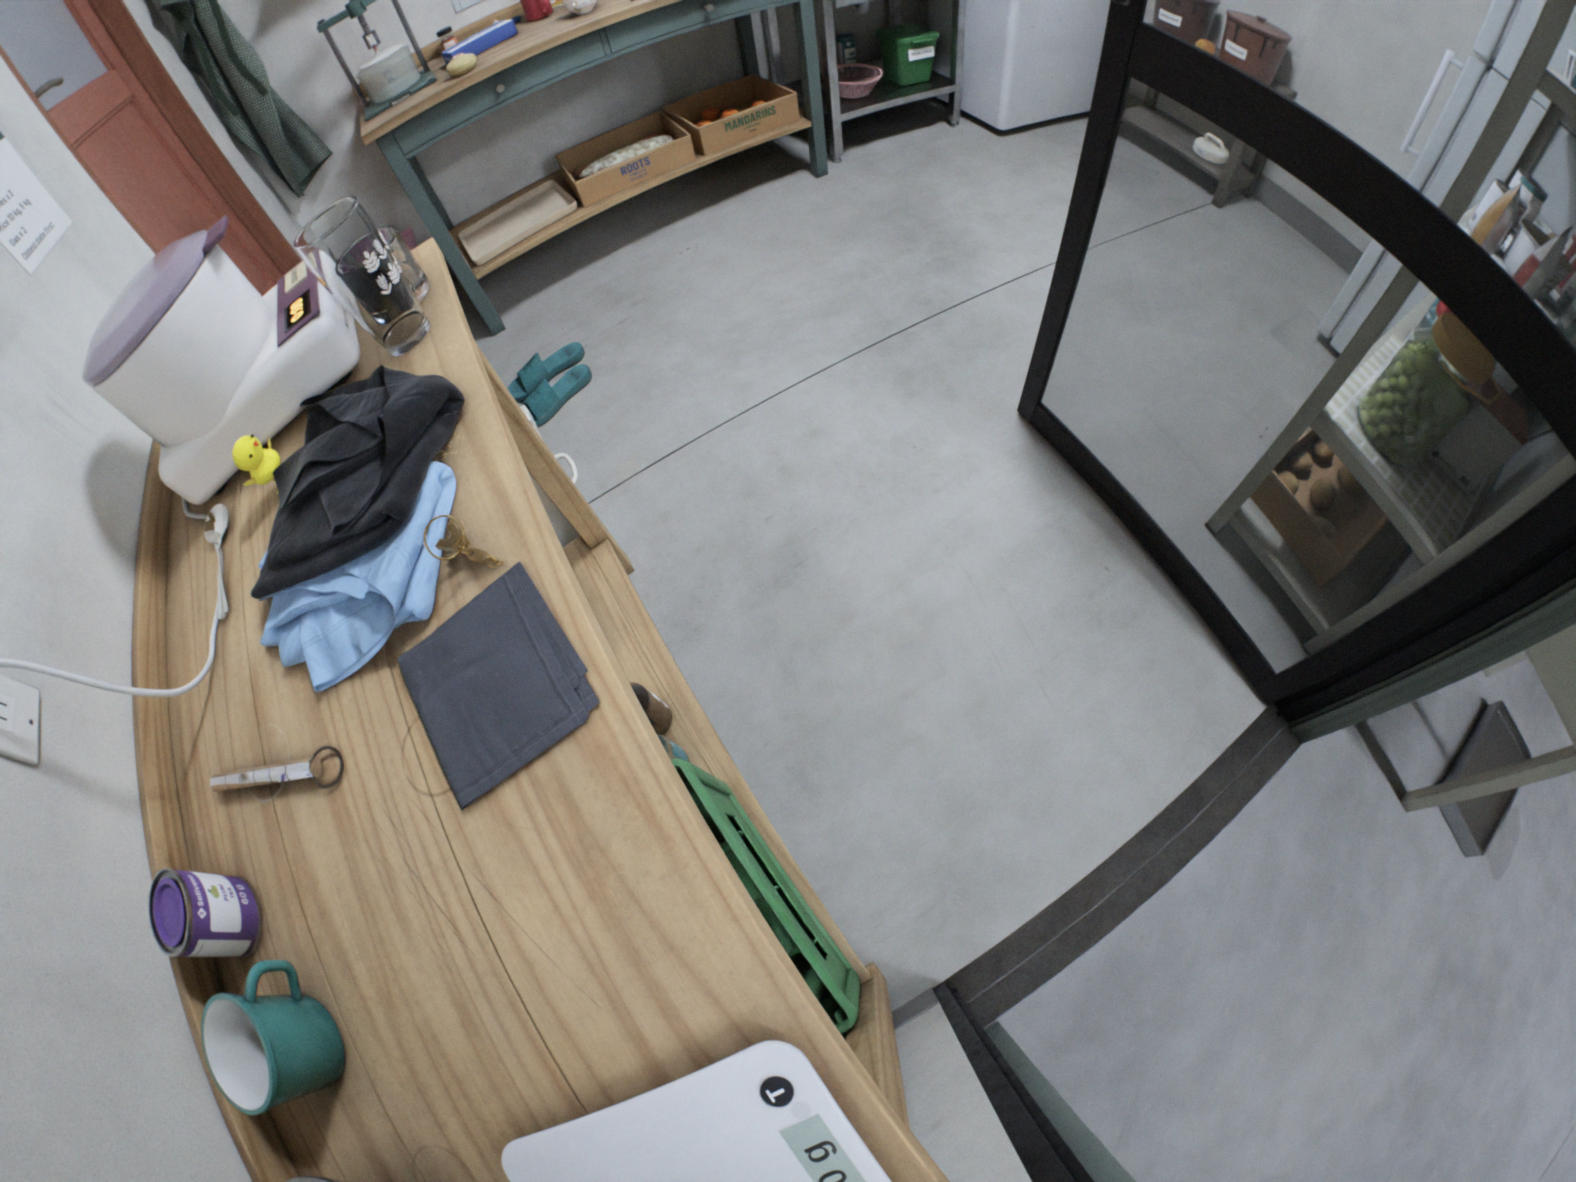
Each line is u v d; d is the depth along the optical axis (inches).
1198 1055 35.13
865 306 64.19
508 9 47.39
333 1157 10.35
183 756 15.39
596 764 14.40
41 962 6.60
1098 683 47.13
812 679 49.42
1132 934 39.68
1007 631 49.44
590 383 63.56
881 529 53.76
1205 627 47.84
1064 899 41.26
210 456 17.99
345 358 19.91
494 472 18.02
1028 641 48.97
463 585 16.61
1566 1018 25.45
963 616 50.24
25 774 8.79
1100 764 44.78
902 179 73.92
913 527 53.57
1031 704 47.08
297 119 41.85
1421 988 32.75
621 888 13.26
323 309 18.52
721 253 70.07
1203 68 20.60
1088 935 40.02
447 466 17.72
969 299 63.77
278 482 18.01
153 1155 6.32
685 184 77.76
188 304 14.00
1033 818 43.87
